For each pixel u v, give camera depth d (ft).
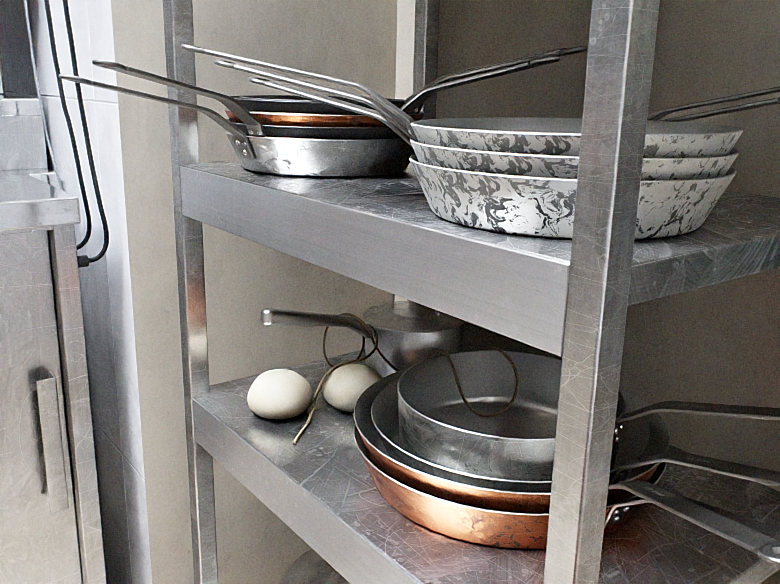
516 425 3.136
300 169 2.974
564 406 1.735
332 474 2.939
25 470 3.855
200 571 3.875
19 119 4.469
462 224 2.051
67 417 3.914
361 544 2.551
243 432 3.271
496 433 3.061
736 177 2.926
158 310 3.911
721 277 1.903
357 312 4.705
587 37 3.379
